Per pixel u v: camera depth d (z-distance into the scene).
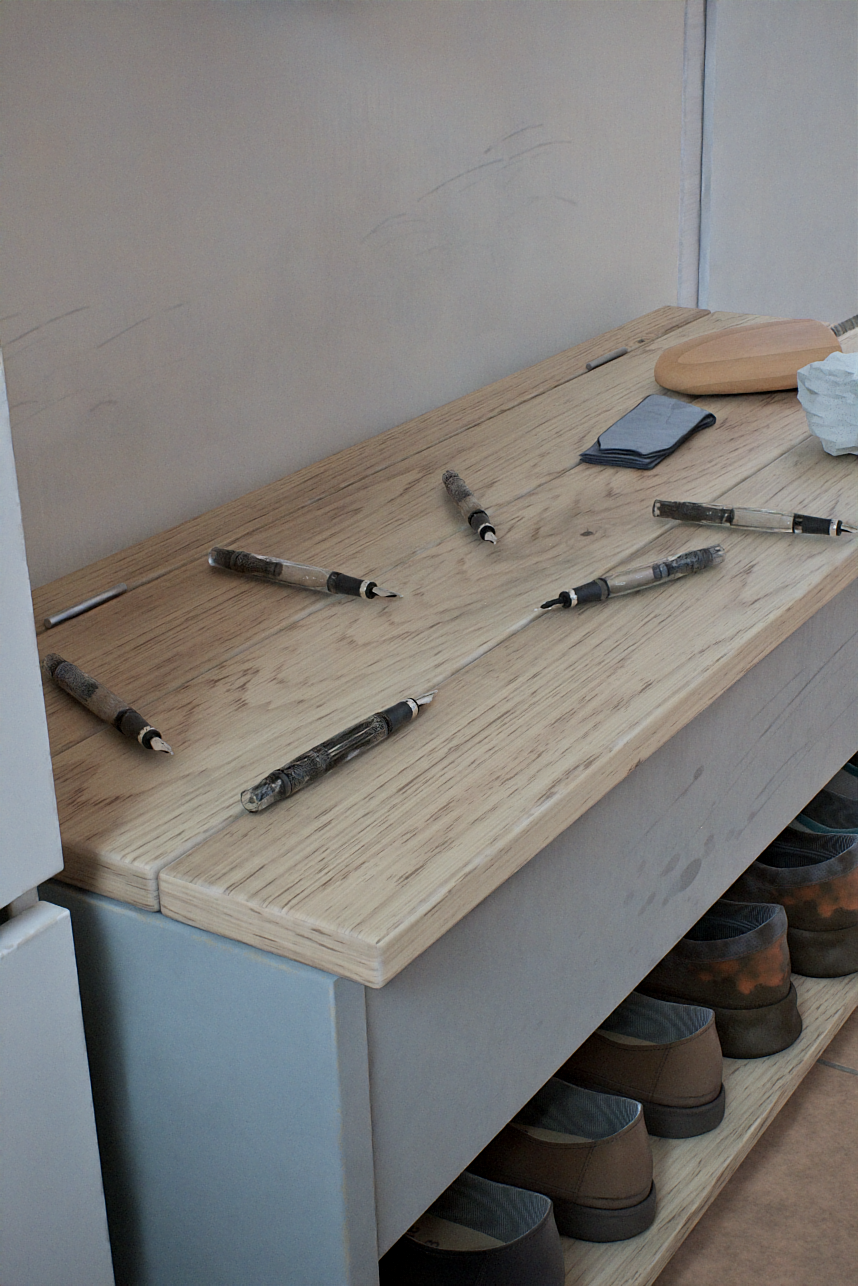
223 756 0.817
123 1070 0.780
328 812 0.765
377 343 1.296
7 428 0.633
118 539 1.103
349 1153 0.726
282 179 1.170
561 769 0.795
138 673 0.905
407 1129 0.772
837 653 1.129
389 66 1.245
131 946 0.748
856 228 2.043
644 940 0.954
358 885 0.709
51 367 1.028
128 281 1.067
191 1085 0.758
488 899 0.795
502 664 0.902
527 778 0.788
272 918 0.696
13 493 0.642
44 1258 0.737
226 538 1.087
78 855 0.747
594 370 1.422
